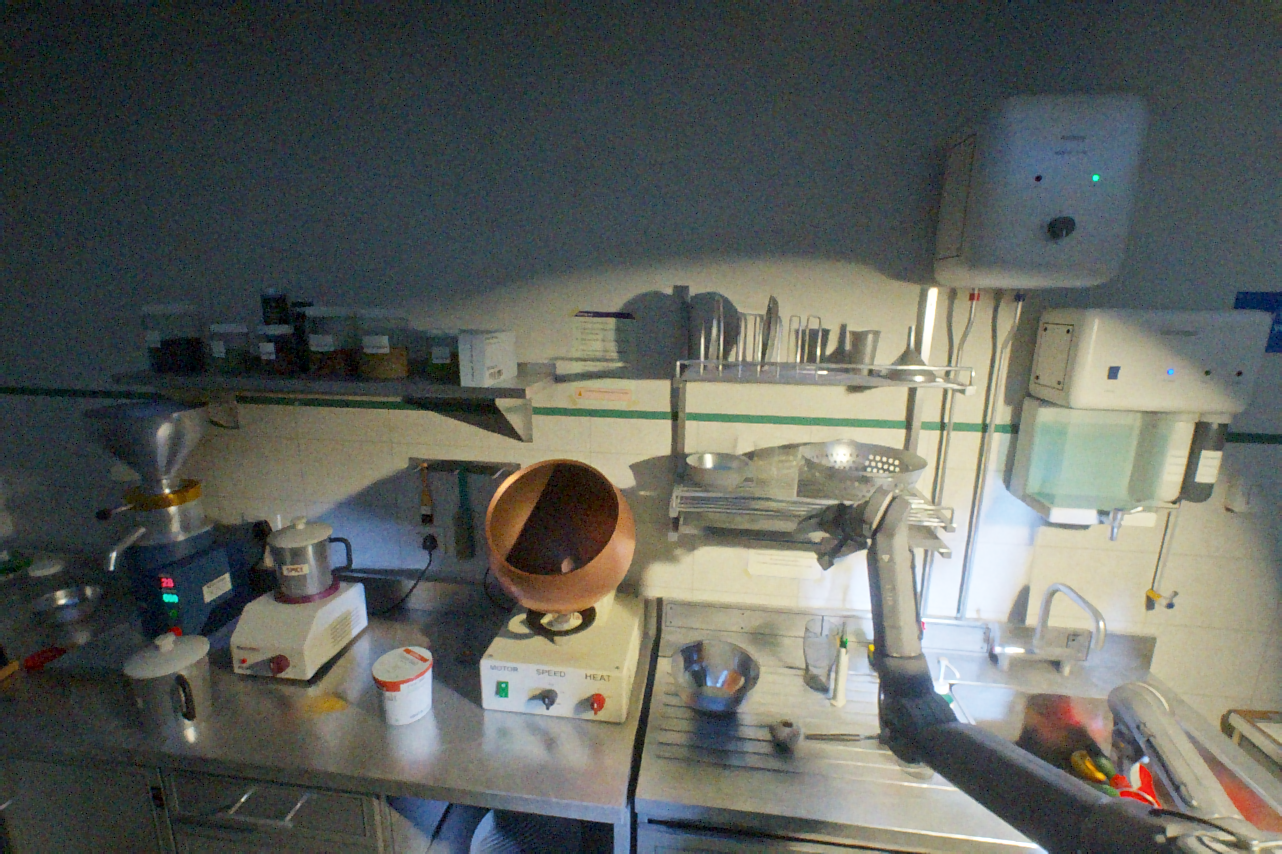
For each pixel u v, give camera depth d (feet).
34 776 4.247
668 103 4.603
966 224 3.850
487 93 4.761
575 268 4.981
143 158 5.260
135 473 5.996
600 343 5.092
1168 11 4.064
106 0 4.911
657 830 3.770
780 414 5.030
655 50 4.532
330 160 5.047
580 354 5.137
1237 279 4.368
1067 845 2.139
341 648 5.143
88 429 4.655
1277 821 3.610
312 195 5.135
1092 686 4.766
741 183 4.664
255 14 4.859
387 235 5.128
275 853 4.106
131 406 5.220
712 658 4.809
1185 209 4.312
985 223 3.718
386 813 3.977
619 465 5.300
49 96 5.246
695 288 4.889
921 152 4.452
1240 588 4.837
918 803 3.634
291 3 4.803
